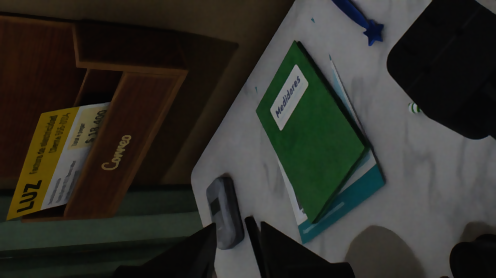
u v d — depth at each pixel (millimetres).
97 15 619
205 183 814
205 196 808
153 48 621
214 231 223
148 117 649
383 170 509
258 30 715
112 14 624
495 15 203
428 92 212
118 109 623
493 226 407
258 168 694
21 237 1774
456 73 206
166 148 828
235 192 735
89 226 1900
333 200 562
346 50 577
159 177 875
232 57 735
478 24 207
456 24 216
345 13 570
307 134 598
